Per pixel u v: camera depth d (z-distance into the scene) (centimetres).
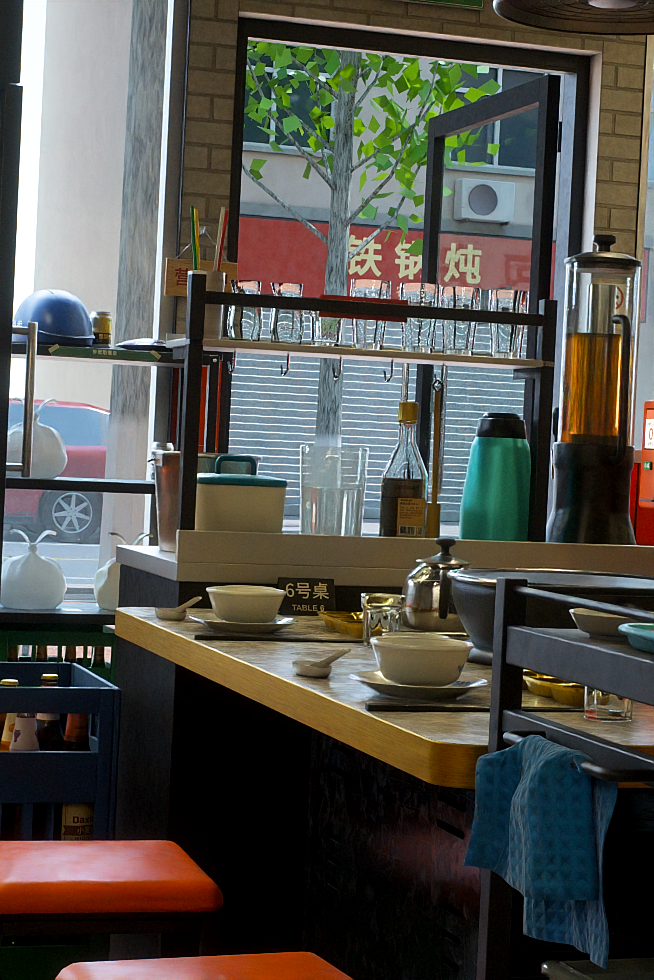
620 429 355.8
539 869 162.4
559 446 363.9
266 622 289.9
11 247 457.6
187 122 631.8
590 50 671.3
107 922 271.4
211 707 332.0
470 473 353.5
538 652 178.9
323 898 288.8
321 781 291.6
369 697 223.2
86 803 331.6
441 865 247.6
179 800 331.0
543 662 177.9
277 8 639.0
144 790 346.4
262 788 335.1
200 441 636.6
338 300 337.5
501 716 185.9
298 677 239.0
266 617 288.8
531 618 257.3
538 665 178.8
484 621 262.6
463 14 657.5
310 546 335.6
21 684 360.8
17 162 457.3
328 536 336.5
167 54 636.9
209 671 267.9
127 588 364.1
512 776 170.0
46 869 275.3
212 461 353.0
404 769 199.2
